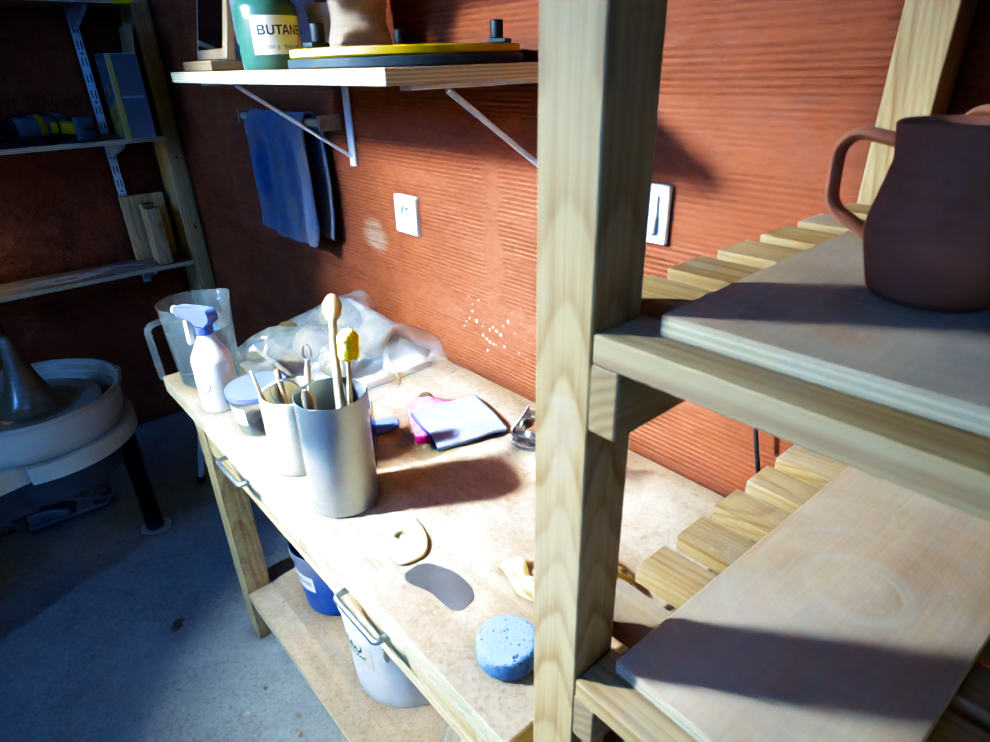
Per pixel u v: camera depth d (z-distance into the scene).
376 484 0.938
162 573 1.880
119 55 1.968
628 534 0.864
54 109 2.147
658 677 0.457
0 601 1.799
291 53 0.830
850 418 0.257
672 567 0.571
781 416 0.273
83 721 1.459
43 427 1.561
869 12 0.615
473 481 0.983
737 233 0.789
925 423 0.252
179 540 2.009
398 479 0.993
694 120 0.785
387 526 0.884
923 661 0.463
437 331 1.393
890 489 0.644
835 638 0.483
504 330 1.209
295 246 1.829
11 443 1.546
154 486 2.273
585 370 0.356
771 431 0.279
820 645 0.478
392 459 1.044
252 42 0.913
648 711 0.447
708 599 0.521
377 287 1.537
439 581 0.794
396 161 1.304
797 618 0.501
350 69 0.713
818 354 0.283
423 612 0.751
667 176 0.838
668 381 0.313
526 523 0.890
